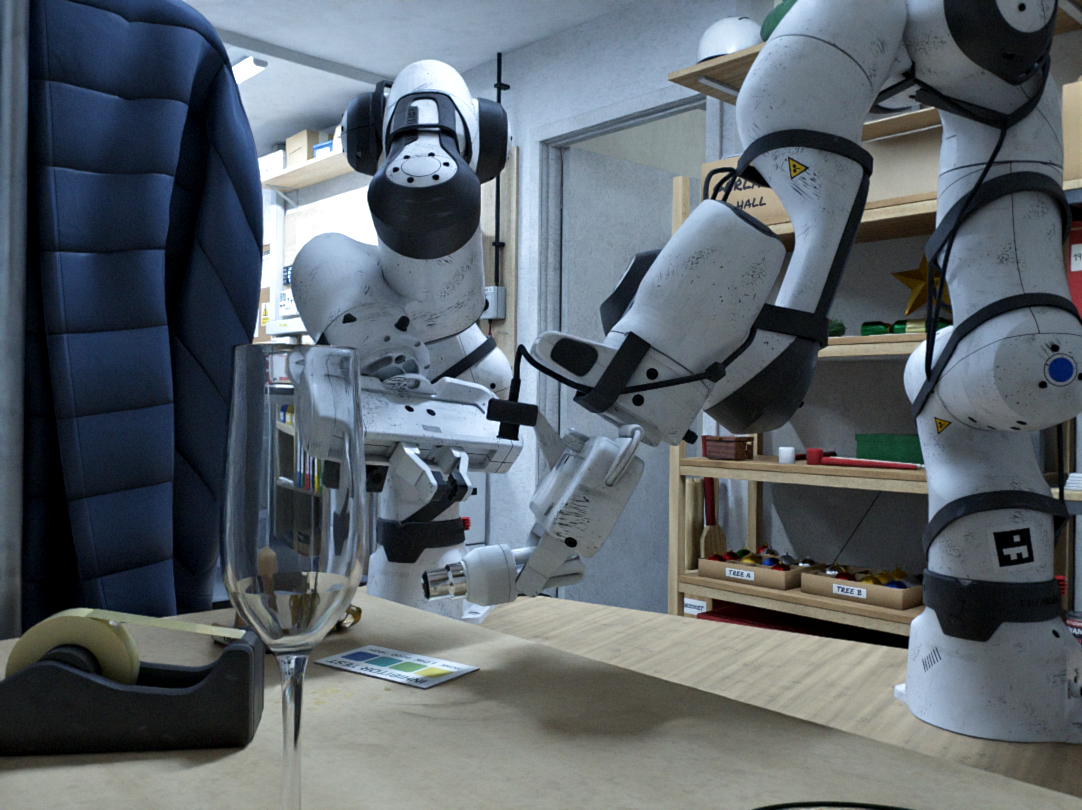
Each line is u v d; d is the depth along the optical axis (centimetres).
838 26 79.0
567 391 376.1
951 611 88.2
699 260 66.7
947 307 94.3
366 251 90.2
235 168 99.3
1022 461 91.5
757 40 259.5
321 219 496.0
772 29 246.3
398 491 126.6
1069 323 80.3
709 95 281.1
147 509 93.2
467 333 128.3
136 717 51.4
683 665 108.5
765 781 48.5
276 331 517.2
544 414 373.8
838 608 228.6
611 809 44.9
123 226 92.2
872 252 268.9
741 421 76.8
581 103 356.2
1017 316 81.7
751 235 67.0
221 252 98.4
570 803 45.6
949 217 89.5
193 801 45.3
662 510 413.4
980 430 91.6
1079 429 228.9
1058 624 88.5
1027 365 79.2
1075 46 230.3
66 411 88.5
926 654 91.7
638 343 65.7
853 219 79.5
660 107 327.7
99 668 53.0
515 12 347.1
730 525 304.3
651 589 409.2
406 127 87.8
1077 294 201.4
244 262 99.9
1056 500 87.4
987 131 87.1
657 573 411.6
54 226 87.8
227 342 98.9
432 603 125.8
